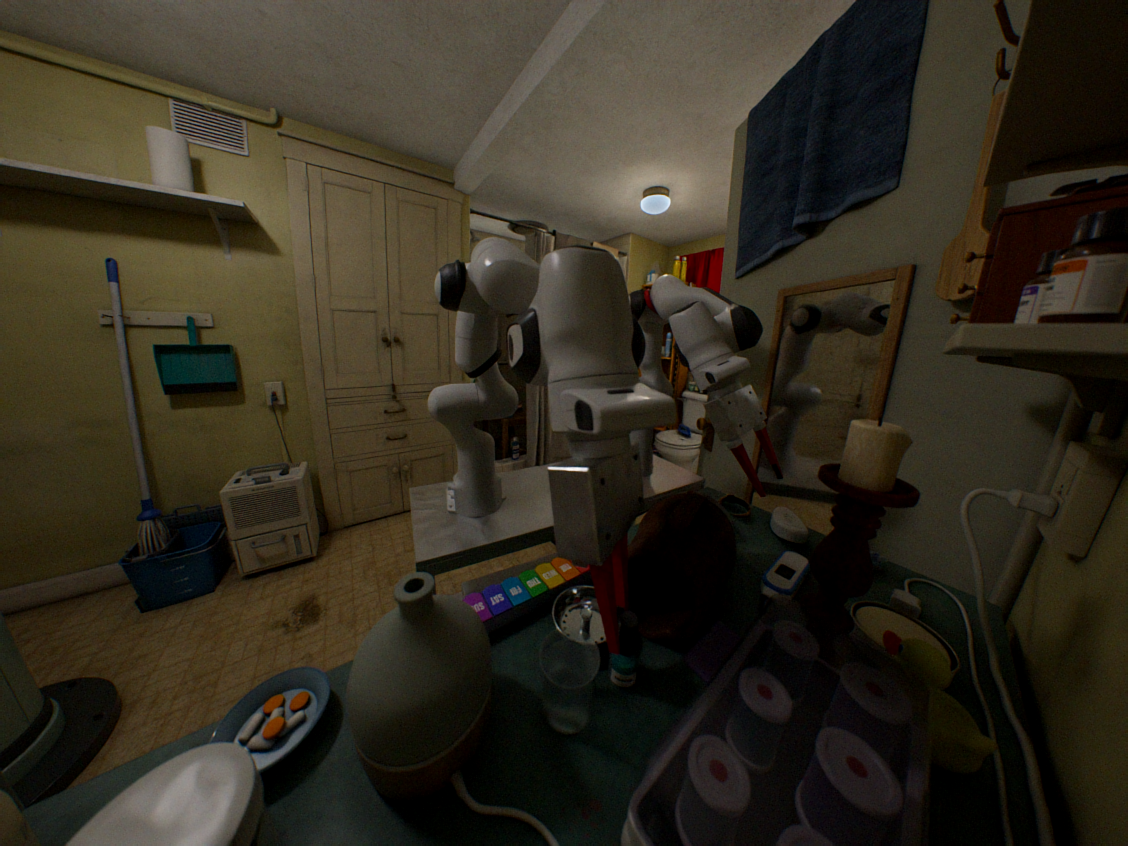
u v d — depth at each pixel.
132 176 1.029
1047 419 0.384
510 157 1.586
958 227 0.479
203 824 0.129
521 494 0.993
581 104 1.190
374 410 1.697
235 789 0.142
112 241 1.031
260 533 1.272
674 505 0.395
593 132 1.362
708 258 2.637
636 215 2.298
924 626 0.318
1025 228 0.246
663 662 0.306
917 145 0.532
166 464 1.227
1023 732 0.231
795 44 0.874
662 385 1.121
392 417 1.763
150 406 1.170
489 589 0.367
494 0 0.795
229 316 1.274
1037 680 0.280
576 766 0.222
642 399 0.212
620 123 1.293
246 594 1.206
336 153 1.372
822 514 0.726
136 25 0.823
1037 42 0.181
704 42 0.894
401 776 0.185
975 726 0.211
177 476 1.254
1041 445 0.389
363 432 1.682
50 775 0.608
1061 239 0.232
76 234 0.976
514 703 0.264
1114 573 0.229
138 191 0.942
